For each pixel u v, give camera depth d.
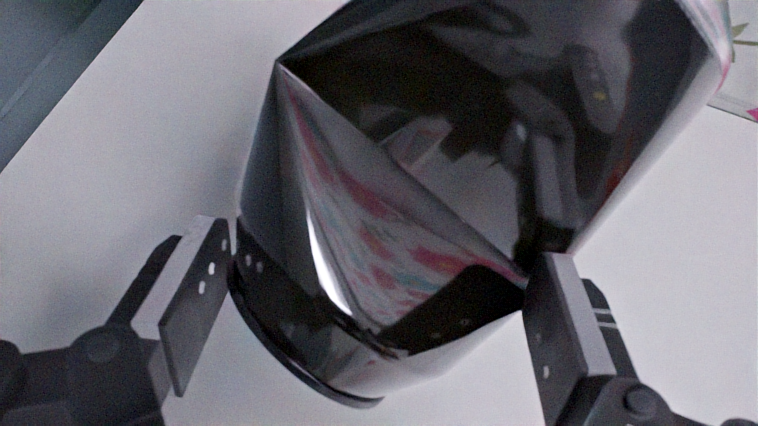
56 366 0.088
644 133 0.106
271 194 0.103
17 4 0.714
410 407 0.199
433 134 0.112
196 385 0.207
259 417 0.201
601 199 0.117
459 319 0.119
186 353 0.105
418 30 0.097
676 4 0.089
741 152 0.235
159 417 0.072
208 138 0.253
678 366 0.200
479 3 0.093
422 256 0.115
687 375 0.198
